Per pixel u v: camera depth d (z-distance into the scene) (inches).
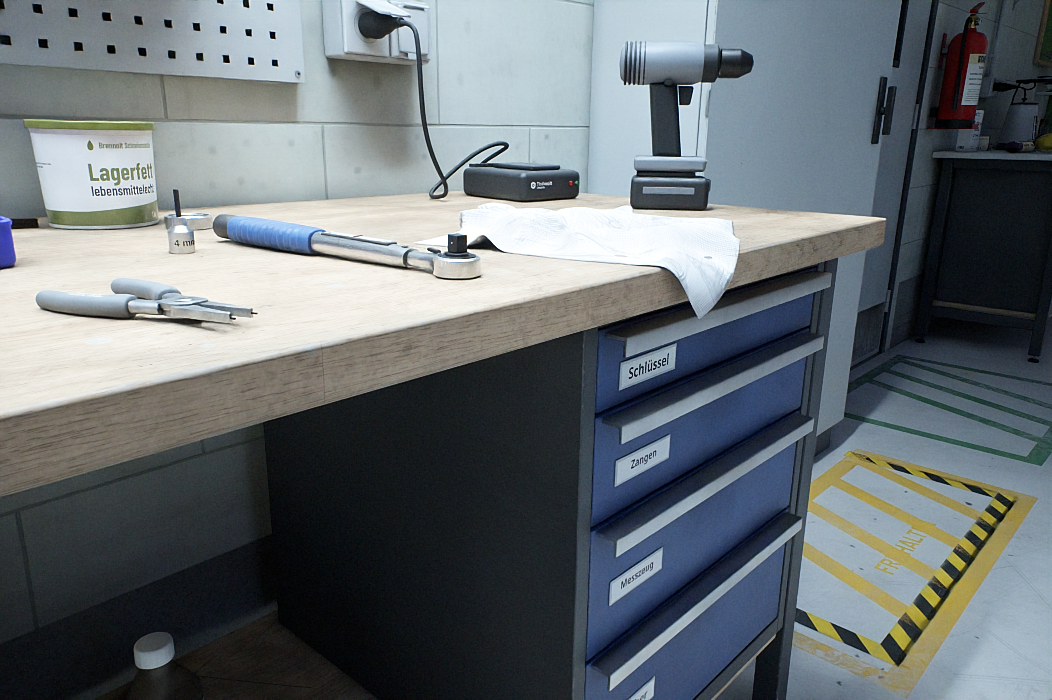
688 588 40.11
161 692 34.56
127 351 17.40
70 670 45.37
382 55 50.17
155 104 42.74
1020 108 151.46
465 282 25.51
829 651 62.37
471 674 38.19
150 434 15.75
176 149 43.99
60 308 20.43
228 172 46.41
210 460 49.15
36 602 43.30
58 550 43.58
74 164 34.60
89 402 14.79
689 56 46.02
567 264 29.09
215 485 49.74
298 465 45.60
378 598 42.55
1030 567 75.09
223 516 50.59
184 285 24.31
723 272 30.52
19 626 42.93
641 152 67.00
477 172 54.41
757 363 38.98
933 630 65.32
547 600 33.49
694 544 39.68
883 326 143.42
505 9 60.05
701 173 63.71
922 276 153.83
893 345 148.93
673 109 47.35
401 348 20.15
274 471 47.70
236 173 46.78
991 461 98.62
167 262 28.10
